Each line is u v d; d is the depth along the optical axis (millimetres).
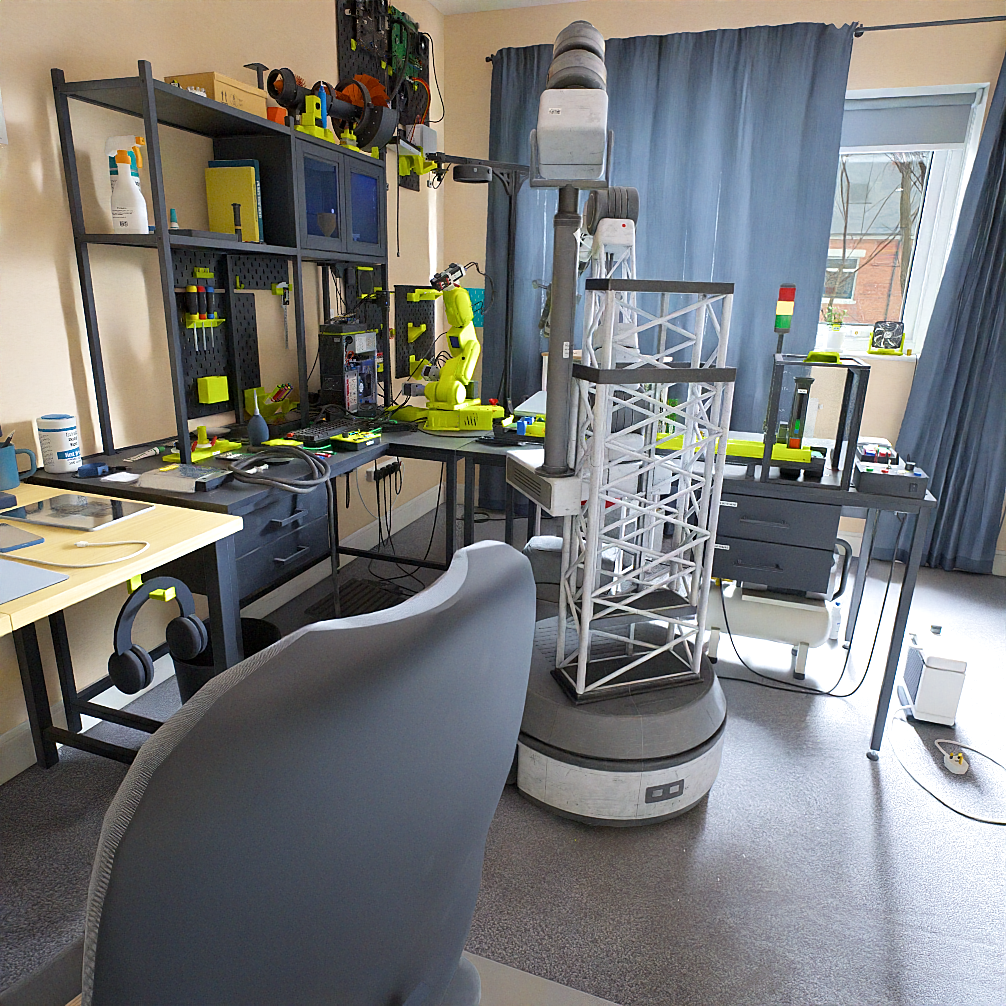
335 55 2681
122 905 315
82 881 1472
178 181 2052
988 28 2792
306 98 2164
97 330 1816
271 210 2128
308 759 356
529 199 3414
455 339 2384
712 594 2406
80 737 1753
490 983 1281
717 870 1548
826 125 2933
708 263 3249
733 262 3192
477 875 722
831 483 1830
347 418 2392
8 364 1650
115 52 1812
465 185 3644
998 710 2189
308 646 372
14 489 1575
